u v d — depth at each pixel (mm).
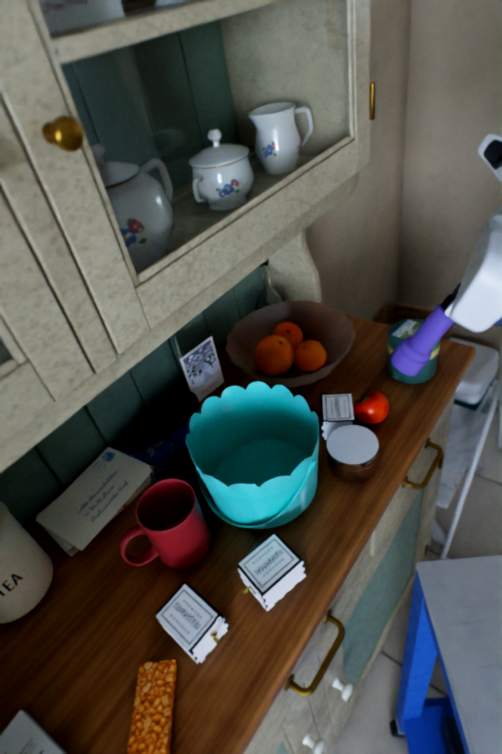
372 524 646
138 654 565
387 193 1521
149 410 815
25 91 328
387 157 1443
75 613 617
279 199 598
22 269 363
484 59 1256
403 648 1294
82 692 544
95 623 602
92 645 582
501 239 452
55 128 328
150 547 672
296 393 863
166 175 609
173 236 630
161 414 795
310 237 1226
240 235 559
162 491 648
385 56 1253
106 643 581
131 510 726
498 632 553
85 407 776
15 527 598
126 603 616
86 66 604
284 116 690
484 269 432
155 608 604
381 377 858
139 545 678
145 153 713
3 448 418
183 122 752
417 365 619
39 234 366
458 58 1289
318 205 713
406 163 1547
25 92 328
